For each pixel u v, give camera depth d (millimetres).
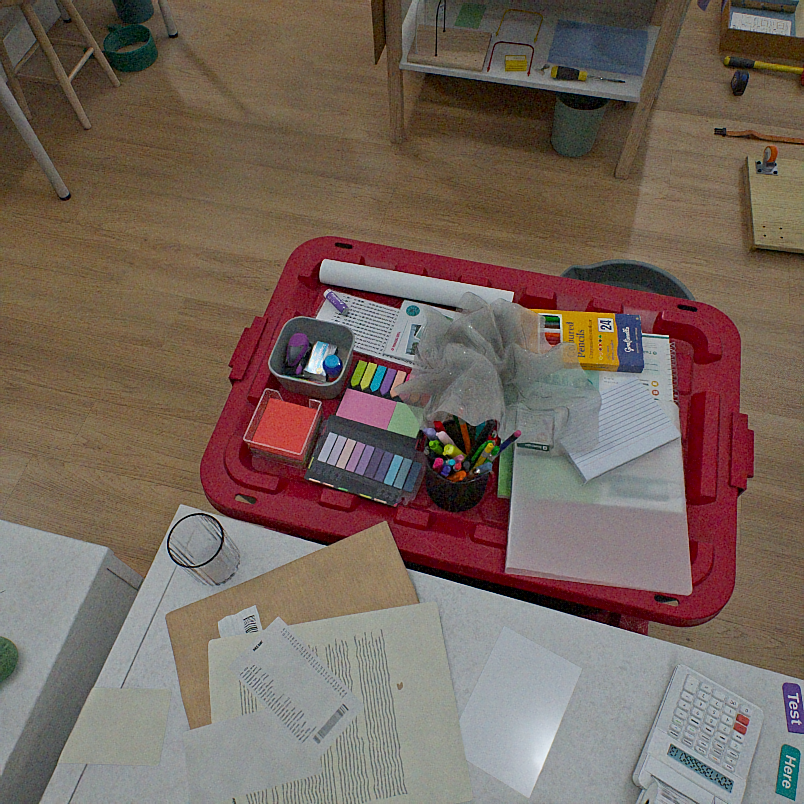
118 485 1749
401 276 1050
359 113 2415
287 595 851
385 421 957
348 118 2403
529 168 2264
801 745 769
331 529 884
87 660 918
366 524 886
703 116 2367
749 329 1936
